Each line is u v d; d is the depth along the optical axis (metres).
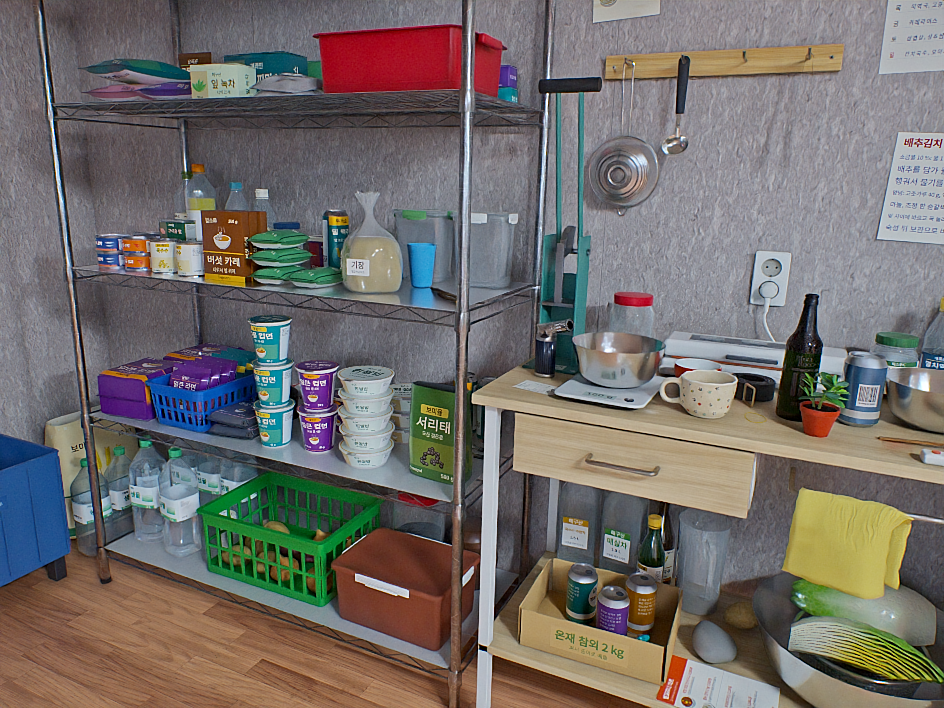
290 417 1.754
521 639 1.476
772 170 1.501
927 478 1.035
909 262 1.428
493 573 1.450
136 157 2.305
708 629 1.462
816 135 1.452
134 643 1.832
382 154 1.904
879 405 1.189
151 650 1.807
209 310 2.309
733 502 1.170
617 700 1.670
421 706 1.637
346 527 1.824
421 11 1.769
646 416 1.235
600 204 1.676
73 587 2.070
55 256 2.346
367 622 1.713
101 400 1.941
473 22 1.246
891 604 1.378
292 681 1.708
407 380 2.027
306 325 2.145
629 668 1.387
